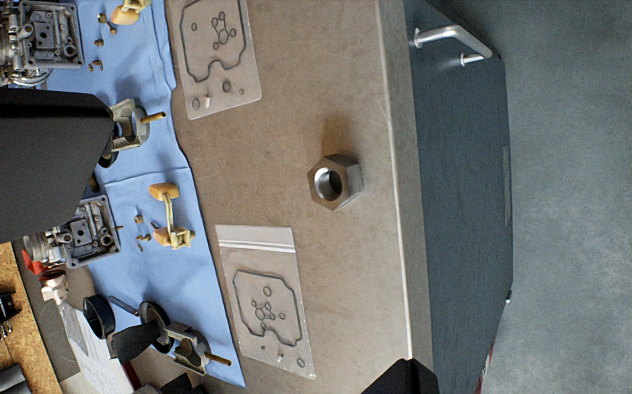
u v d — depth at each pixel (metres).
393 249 0.215
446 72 0.404
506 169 0.786
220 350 0.361
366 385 0.254
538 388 1.040
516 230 0.988
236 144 0.275
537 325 1.006
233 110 0.268
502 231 0.748
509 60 0.897
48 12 0.367
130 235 0.425
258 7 0.232
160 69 0.310
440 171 0.382
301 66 0.223
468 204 0.488
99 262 0.516
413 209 0.224
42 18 0.364
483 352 0.605
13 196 0.058
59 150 0.061
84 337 0.670
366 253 0.227
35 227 0.069
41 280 0.612
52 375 0.726
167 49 0.298
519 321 1.036
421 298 0.237
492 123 0.650
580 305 0.923
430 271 0.357
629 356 0.864
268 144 0.255
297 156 0.242
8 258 0.666
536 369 1.033
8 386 0.622
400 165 0.207
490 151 0.628
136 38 0.325
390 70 0.195
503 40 0.893
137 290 0.450
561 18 0.800
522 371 1.061
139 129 0.331
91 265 0.542
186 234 0.328
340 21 0.200
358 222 0.225
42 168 0.060
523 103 0.903
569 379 0.977
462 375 0.482
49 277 0.625
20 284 0.684
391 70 0.197
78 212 0.416
